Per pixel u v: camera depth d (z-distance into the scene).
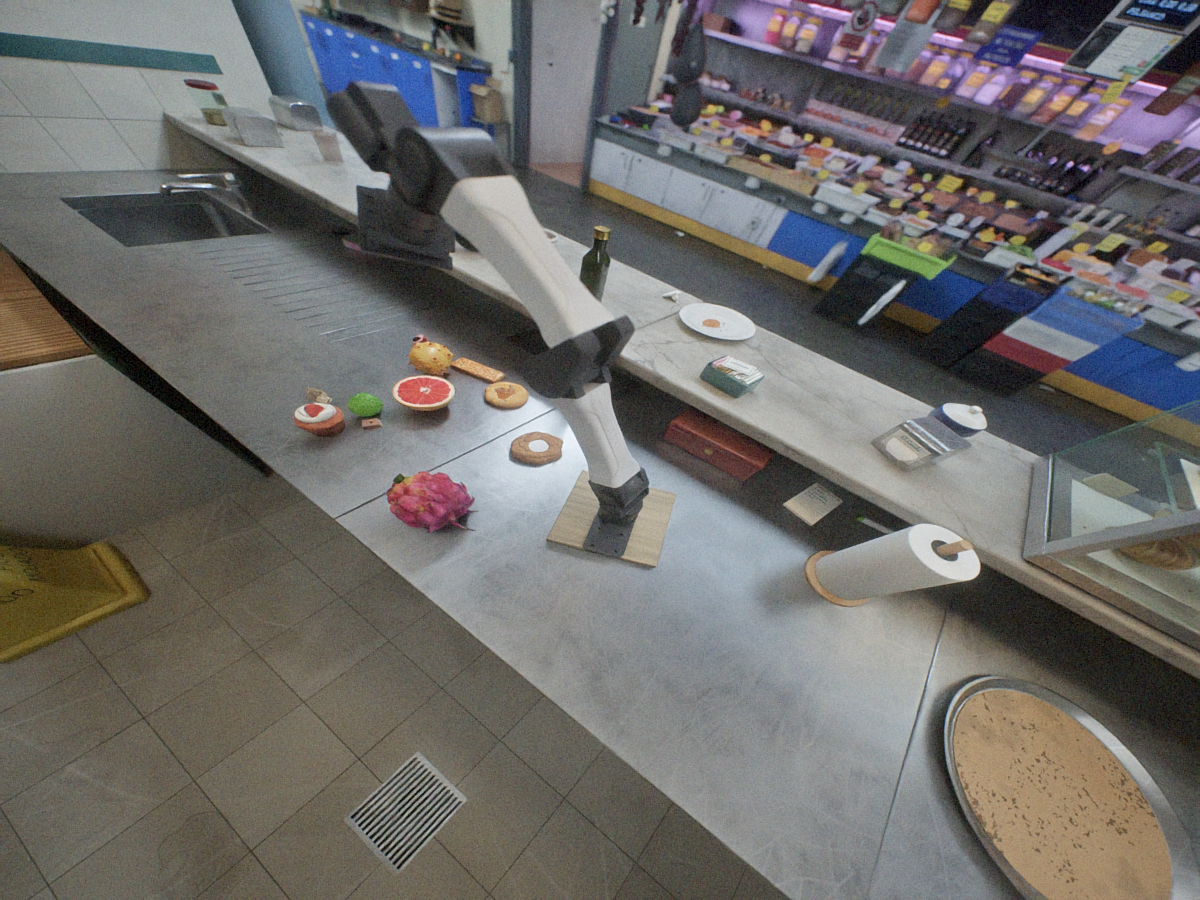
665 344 0.855
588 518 0.697
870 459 0.722
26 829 0.867
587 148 4.235
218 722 1.038
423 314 1.038
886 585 0.596
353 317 0.975
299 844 0.926
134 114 1.185
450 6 3.837
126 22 1.069
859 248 3.556
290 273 1.048
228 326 0.871
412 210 0.383
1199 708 0.692
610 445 0.533
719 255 4.100
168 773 0.961
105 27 1.054
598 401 0.489
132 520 1.287
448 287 1.151
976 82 2.930
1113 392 3.252
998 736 0.591
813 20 3.171
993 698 0.629
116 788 0.930
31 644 1.043
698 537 0.733
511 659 0.541
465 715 1.146
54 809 0.892
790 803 0.493
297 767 1.010
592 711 0.519
